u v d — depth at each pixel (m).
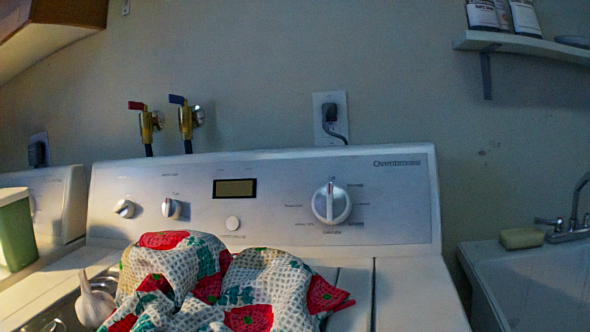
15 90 0.949
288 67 0.745
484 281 0.523
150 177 0.671
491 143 0.682
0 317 0.320
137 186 0.674
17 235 0.509
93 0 0.735
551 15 0.581
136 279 0.403
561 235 0.587
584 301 0.544
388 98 0.714
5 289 0.445
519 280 0.587
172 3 0.772
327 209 0.549
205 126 0.806
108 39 0.824
